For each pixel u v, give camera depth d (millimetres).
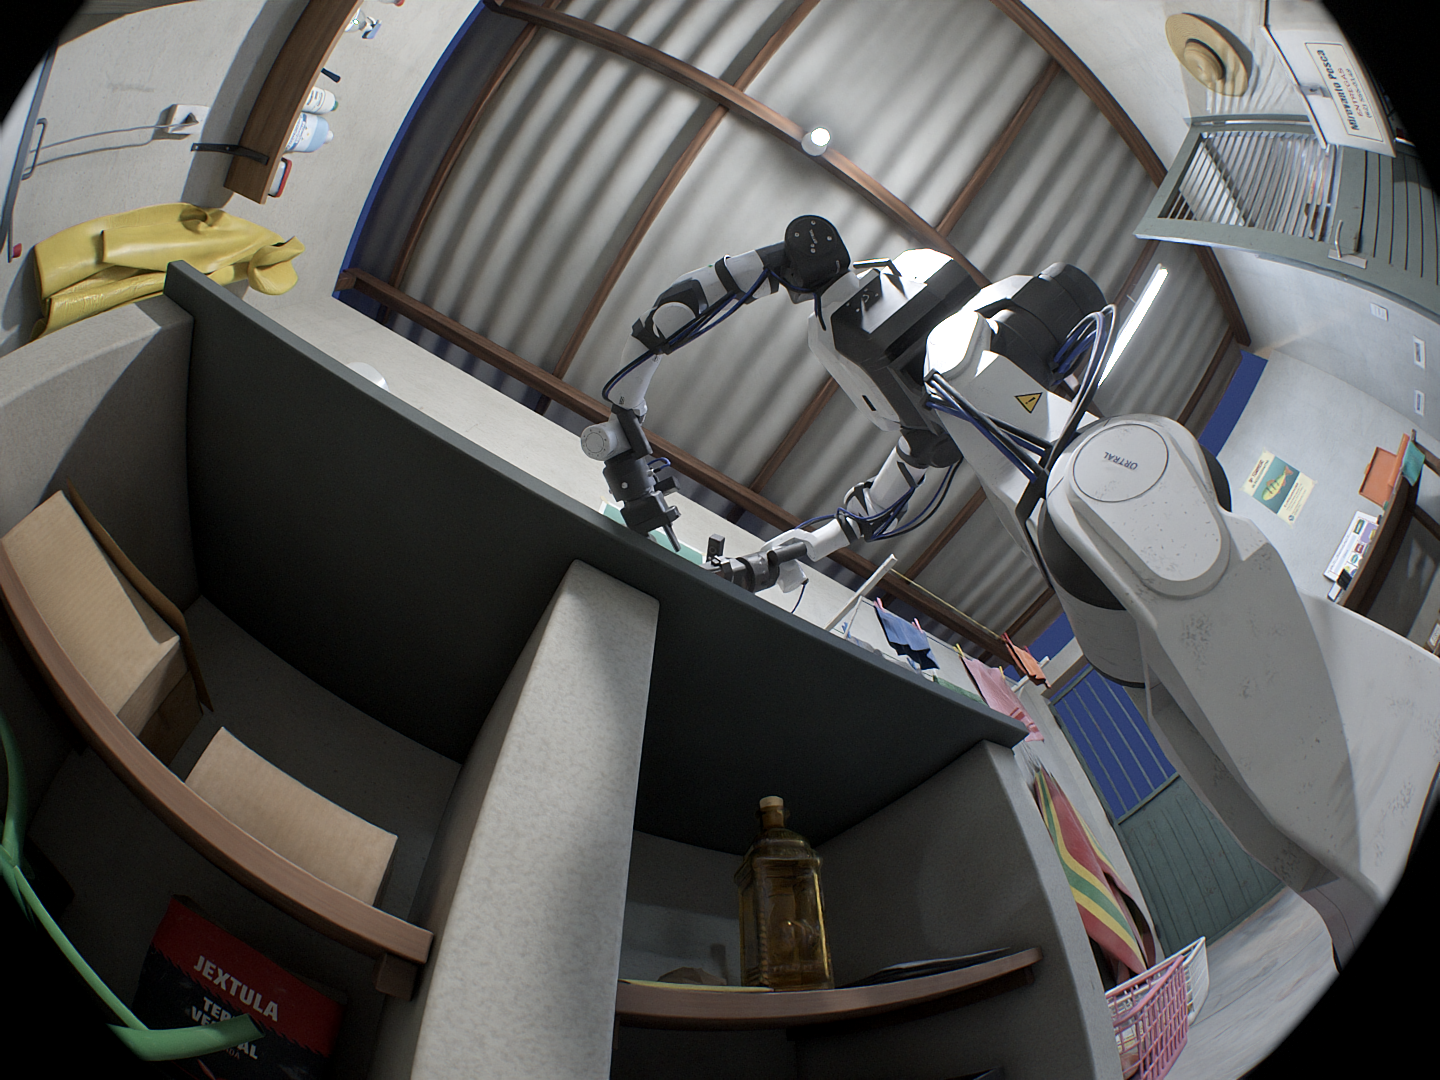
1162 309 1869
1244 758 95
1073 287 445
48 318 268
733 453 2361
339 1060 164
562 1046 126
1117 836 1498
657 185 1797
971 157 1656
